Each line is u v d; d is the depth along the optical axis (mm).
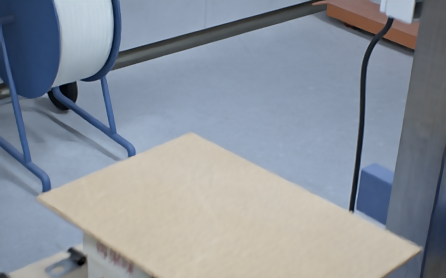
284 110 2874
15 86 2325
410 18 947
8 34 2355
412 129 1001
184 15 3250
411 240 1045
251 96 2951
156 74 3058
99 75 2423
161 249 728
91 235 743
